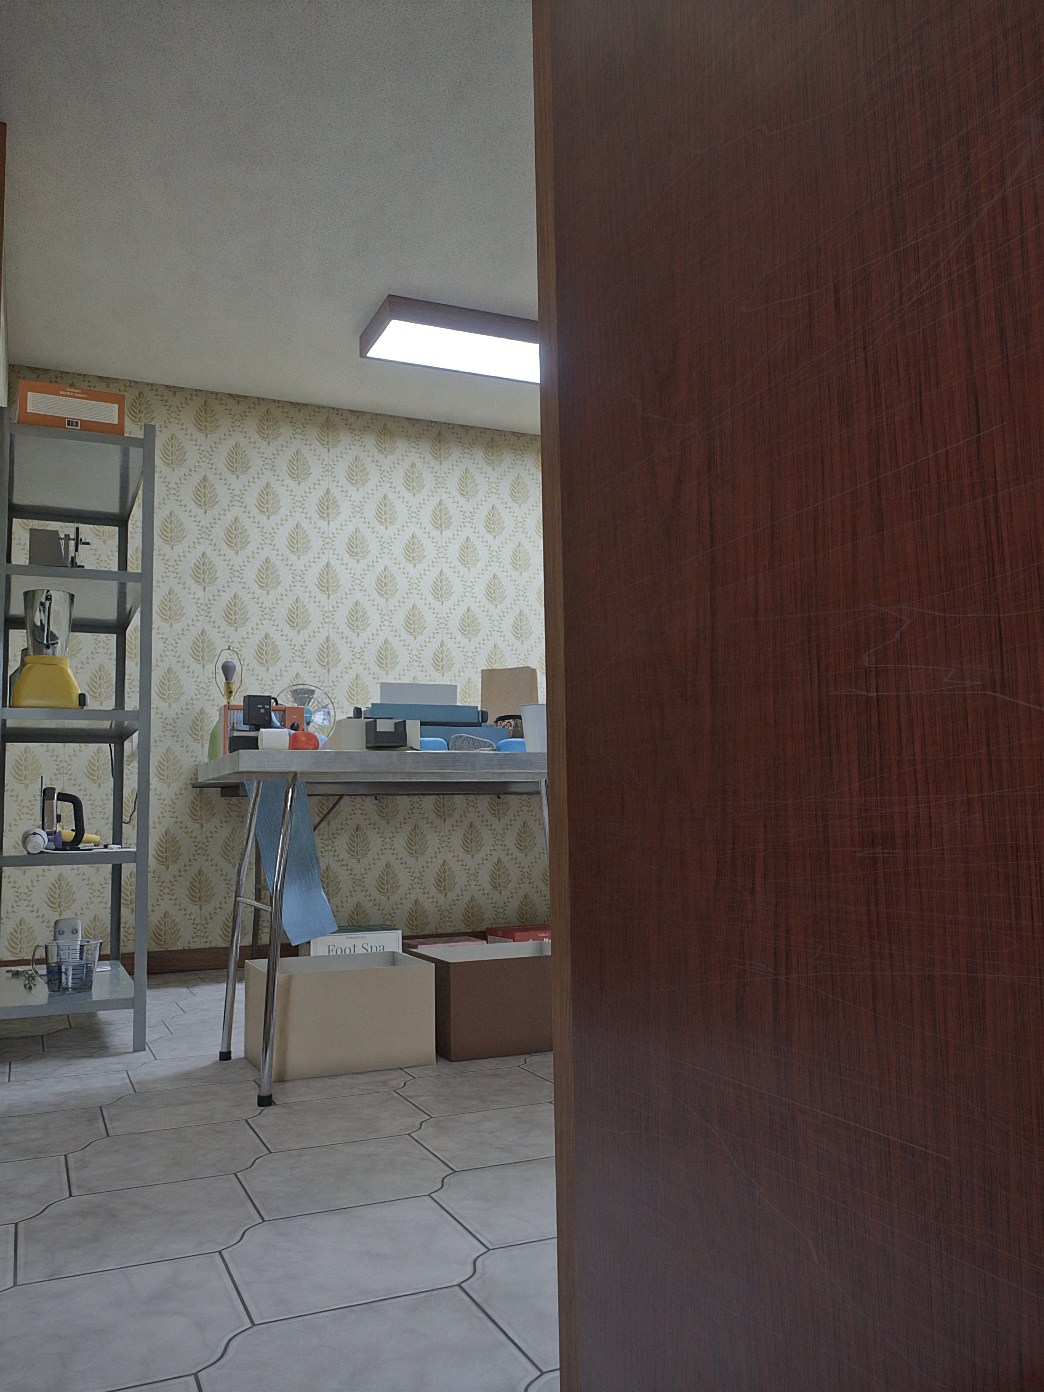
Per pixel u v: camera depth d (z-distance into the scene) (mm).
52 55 2706
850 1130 607
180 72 2776
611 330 884
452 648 5149
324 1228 1636
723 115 746
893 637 587
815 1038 636
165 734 4596
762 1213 677
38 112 2921
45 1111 2340
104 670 4525
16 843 4330
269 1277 1463
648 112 839
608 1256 850
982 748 530
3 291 3570
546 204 1113
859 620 611
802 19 671
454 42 2687
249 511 4831
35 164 3150
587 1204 883
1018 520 514
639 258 846
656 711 806
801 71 670
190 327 4200
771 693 682
